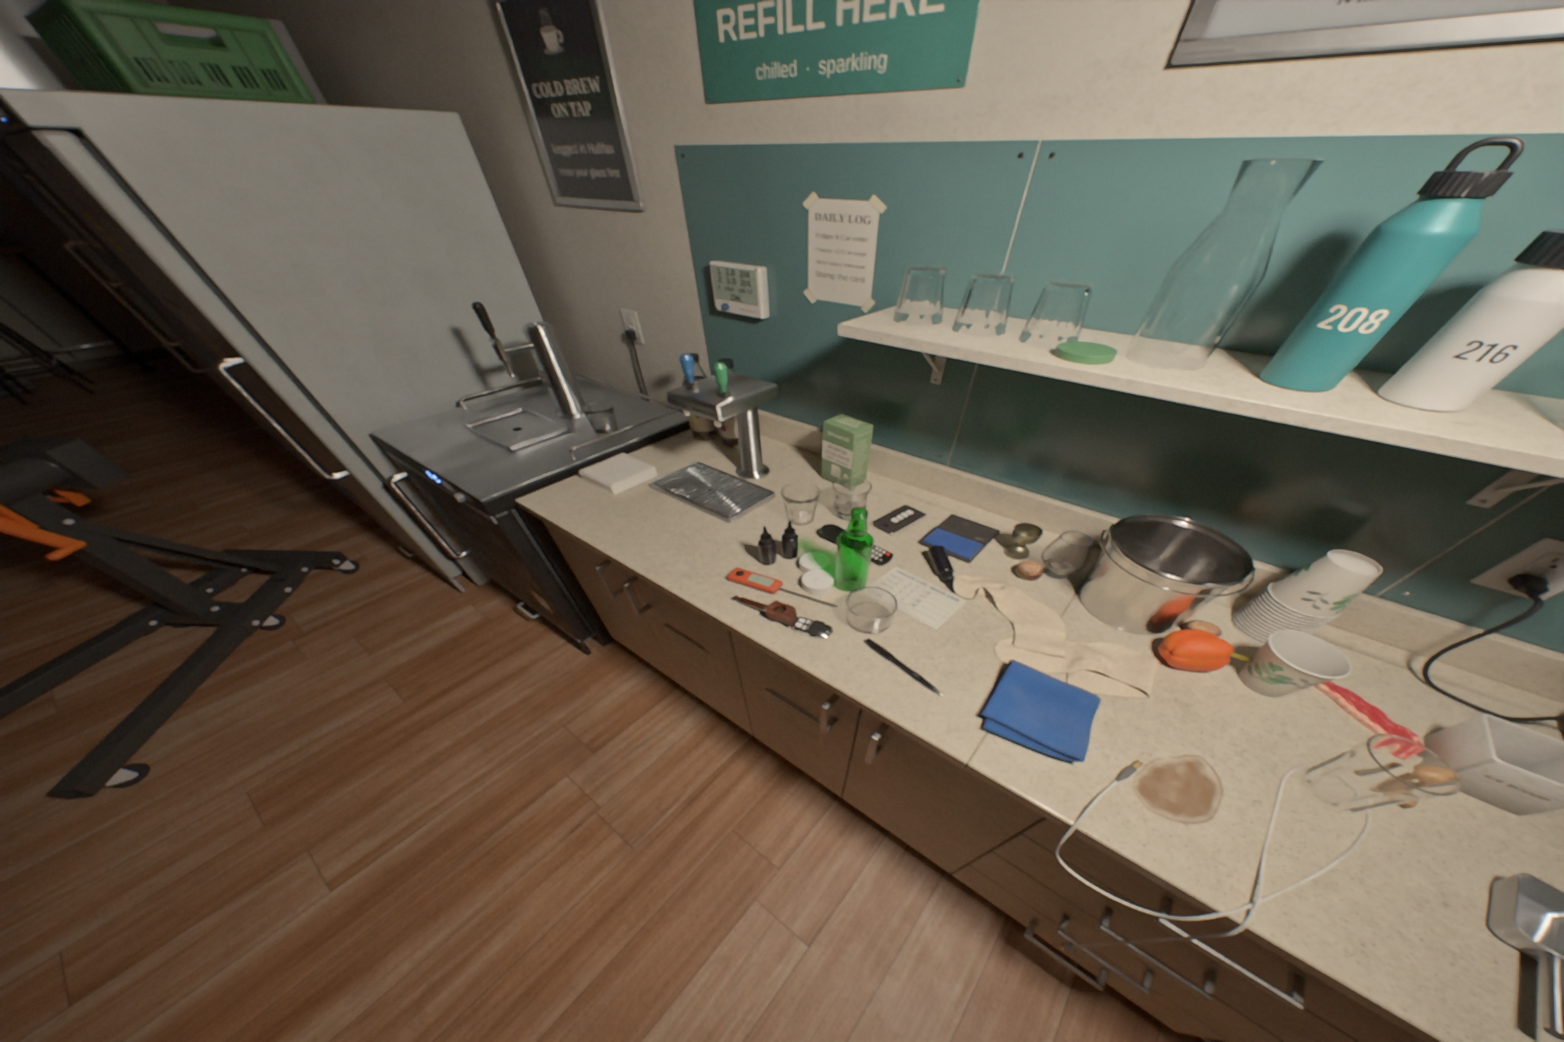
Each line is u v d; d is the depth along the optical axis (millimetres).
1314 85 532
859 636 832
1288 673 685
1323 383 570
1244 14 525
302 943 1088
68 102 864
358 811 1308
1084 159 674
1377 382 609
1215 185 619
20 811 1305
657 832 1269
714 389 1020
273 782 1368
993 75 675
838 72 774
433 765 1407
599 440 1355
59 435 3062
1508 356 485
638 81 981
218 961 1063
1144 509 935
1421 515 706
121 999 1014
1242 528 856
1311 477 753
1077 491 992
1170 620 793
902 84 736
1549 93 461
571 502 1153
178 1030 979
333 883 1178
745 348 1277
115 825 1278
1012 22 633
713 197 1048
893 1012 1003
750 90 866
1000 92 682
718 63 869
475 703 1568
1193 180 627
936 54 693
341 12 1360
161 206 986
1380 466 698
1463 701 728
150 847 1238
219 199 1033
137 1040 967
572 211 1330
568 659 1707
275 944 1086
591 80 1033
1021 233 770
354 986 1032
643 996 1021
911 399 1082
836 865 1212
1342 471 726
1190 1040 973
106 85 1061
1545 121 471
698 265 1191
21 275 3568
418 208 1269
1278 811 610
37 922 1116
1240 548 774
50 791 1222
